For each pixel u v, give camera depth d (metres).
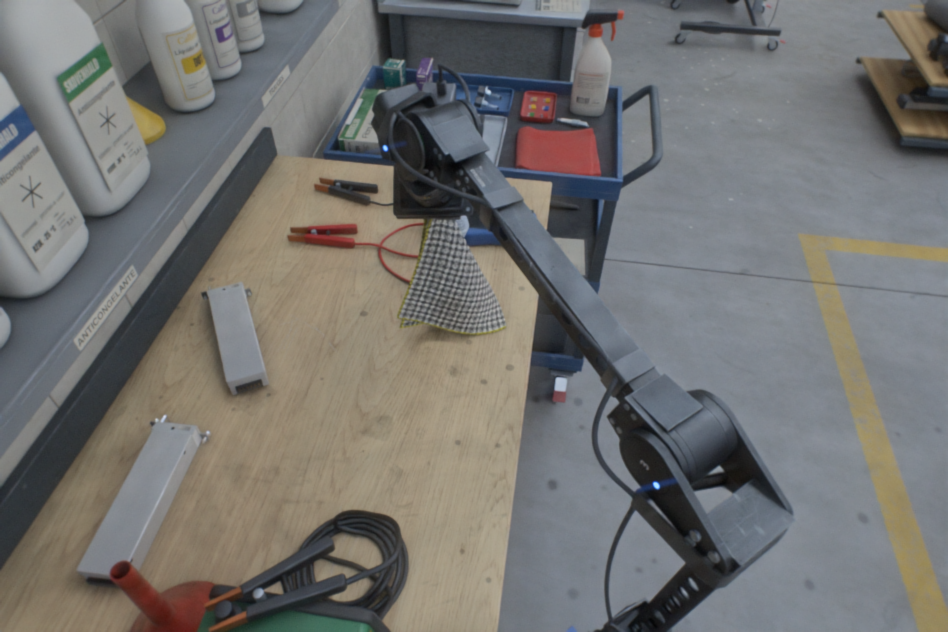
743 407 2.114
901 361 2.257
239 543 0.855
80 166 0.694
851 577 1.737
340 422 0.987
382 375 1.050
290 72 1.039
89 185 0.711
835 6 4.411
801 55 3.896
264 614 0.635
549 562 1.754
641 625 0.746
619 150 1.564
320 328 1.120
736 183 2.982
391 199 1.378
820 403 2.129
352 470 0.931
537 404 2.113
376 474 0.927
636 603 0.776
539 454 1.984
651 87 1.696
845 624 1.655
